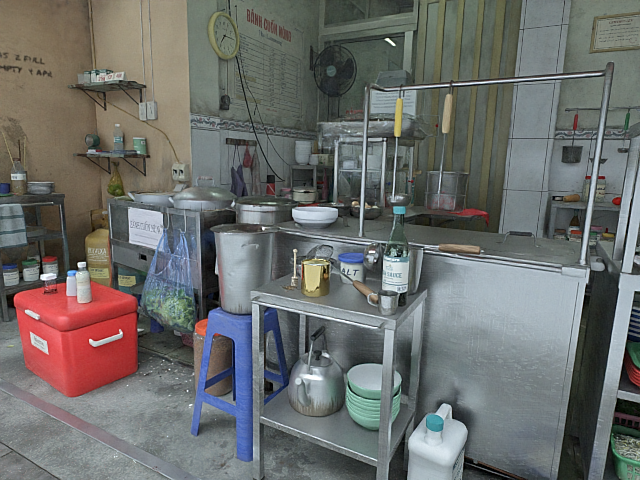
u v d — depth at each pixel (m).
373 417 1.135
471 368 1.228
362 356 1.425
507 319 1.154
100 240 2.837
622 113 3.031
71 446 1.420
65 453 1.386
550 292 1.086
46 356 1.763
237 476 1.305
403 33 3.735
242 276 1.374
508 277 1.136
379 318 0.995
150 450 1.411
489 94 3.439
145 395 1.737
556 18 2.993
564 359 1.091
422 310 1.225
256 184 3.353
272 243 1.426
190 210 1.889
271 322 1.458
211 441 1.464
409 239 1.353
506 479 1.319
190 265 1.909
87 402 1.677
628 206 1.086
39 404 1.648
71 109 2.975
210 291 1.936
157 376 1.891
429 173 1.330
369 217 2.322
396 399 1.154
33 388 1.767
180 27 2.630
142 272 2.198
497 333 1.173
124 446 1.421
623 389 1.055
